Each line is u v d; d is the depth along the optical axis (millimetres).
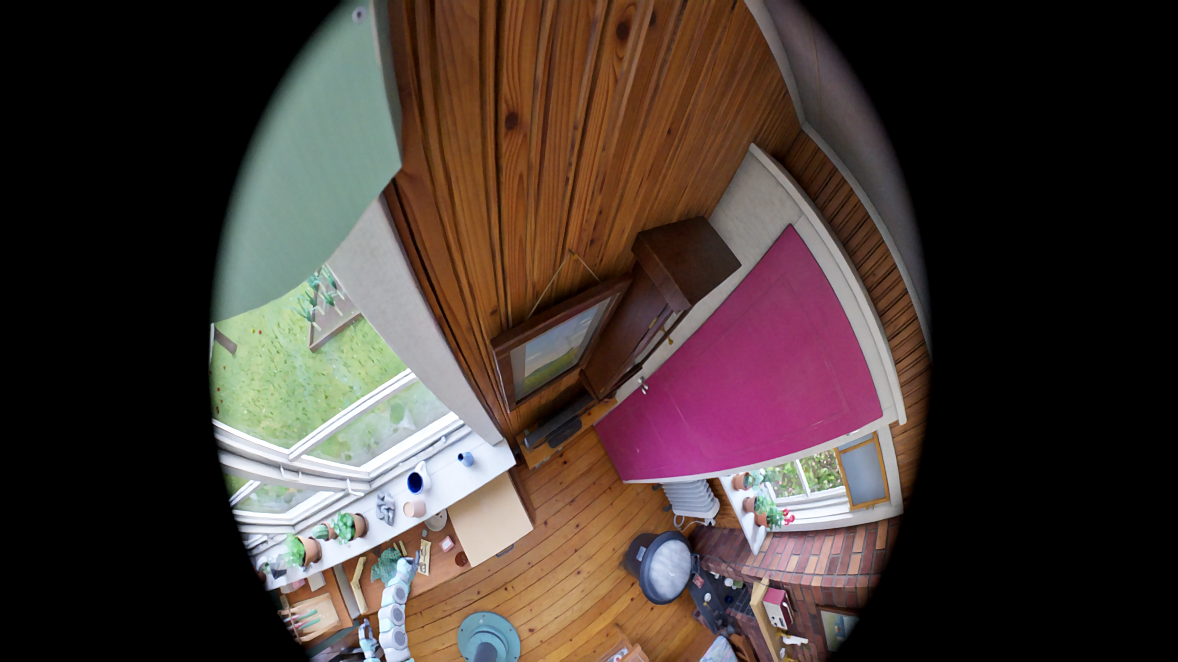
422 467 812
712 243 454
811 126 356
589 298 387
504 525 889
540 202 232
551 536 1588
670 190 347
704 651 1034
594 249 361
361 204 63
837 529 519
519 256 274
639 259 416
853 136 142
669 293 380
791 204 324
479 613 1190
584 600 1401
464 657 982
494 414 680
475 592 1277
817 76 118
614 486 1839
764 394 534
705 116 238
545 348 473
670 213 413
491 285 282
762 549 940
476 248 225
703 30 123
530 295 351
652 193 327
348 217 62
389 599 432
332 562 486
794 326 404
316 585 446
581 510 1714
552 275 353
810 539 657
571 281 399
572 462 1864
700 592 1251
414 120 101
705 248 435
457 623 1122
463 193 170
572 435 1217
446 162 142
